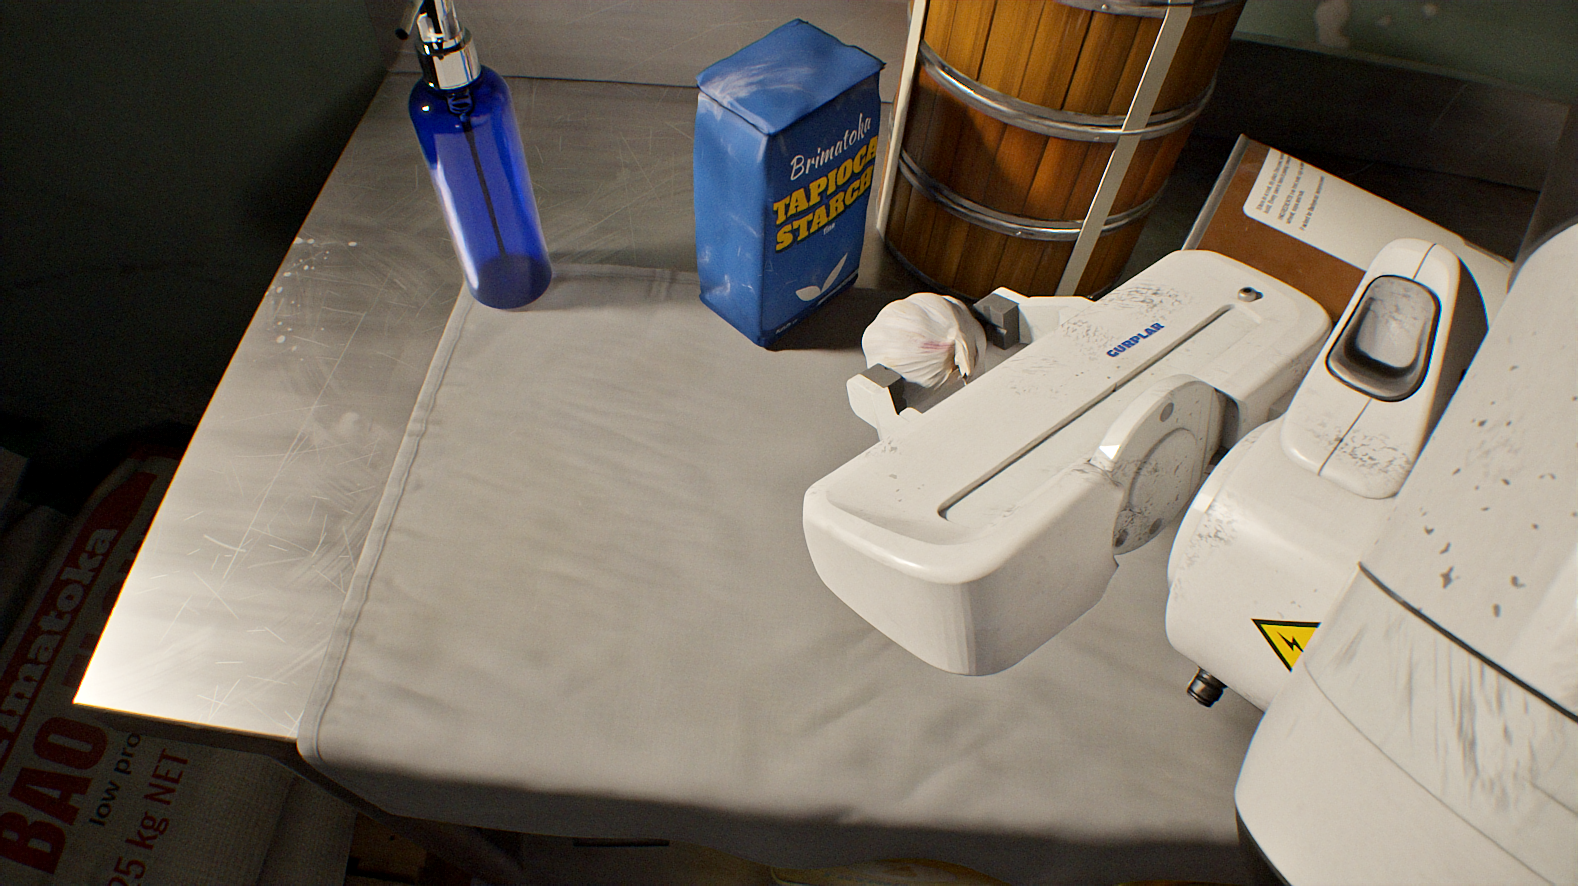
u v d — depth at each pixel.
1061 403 0.288
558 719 0.384
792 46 0.410
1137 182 0.451
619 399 0.480
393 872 1.047
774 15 0.580
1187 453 0.279
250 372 0.484
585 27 0.597
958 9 0.402
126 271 0.893
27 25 0.639
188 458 0.452
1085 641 0.413
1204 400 0.275
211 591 0.412
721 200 0.431
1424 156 0.612
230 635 0.401
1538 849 0.098
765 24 0.586
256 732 0.378
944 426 0.292
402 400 0.476
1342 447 0.209
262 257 0.864
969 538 0.249
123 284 0.911
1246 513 0.218
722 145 0.406
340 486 0.446
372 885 1.022
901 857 0.465
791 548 0.434
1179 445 0.273
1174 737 0.389
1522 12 0.537
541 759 0.375
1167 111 0.414
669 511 0.443
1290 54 0.562
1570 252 0.115
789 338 0.507
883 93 0.623
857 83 0.402
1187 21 0.368
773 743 0.382
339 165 0.580
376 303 0.513
